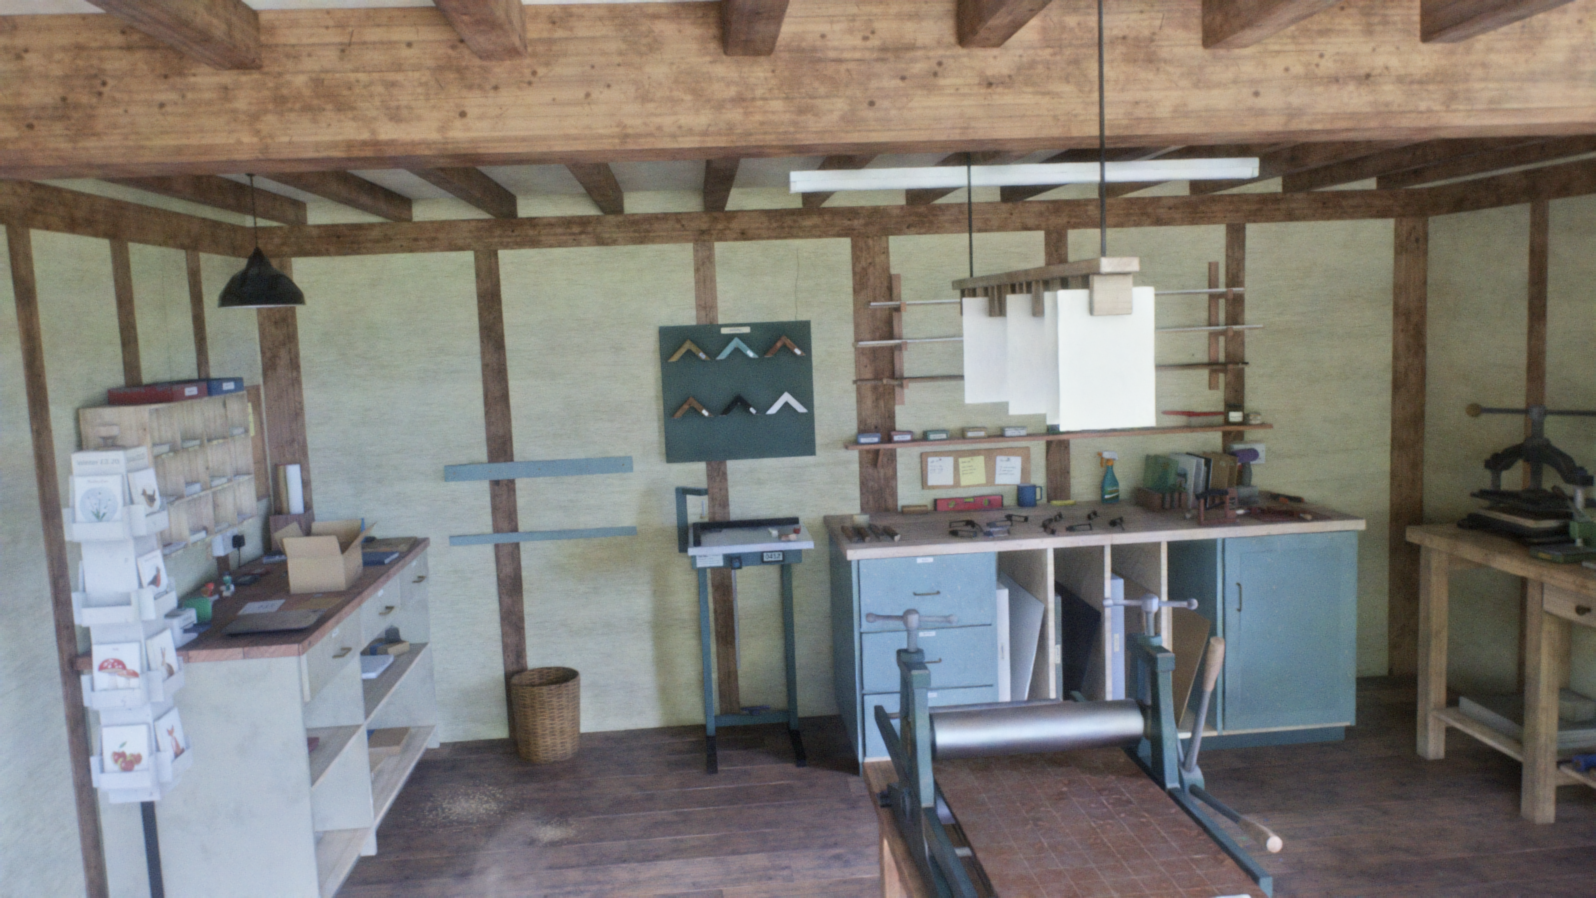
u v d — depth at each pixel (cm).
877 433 497.6
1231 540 442.2
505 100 198.7
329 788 393.1
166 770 294.4
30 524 310.3
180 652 326.1
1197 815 208.1
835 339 500.0
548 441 493.6
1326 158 397.3
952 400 507.5
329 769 354.9
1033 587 458.9
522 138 200.1
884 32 203.2
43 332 321.2
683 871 376.0
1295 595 446.7
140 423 335.9
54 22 190.9
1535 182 450.1
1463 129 222.7
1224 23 199.6
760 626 510.4
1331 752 451.5
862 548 430.1
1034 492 503.6
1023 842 197.6
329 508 488.3
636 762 470.9
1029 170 365.9
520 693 471.6
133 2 153.1
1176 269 510.4
